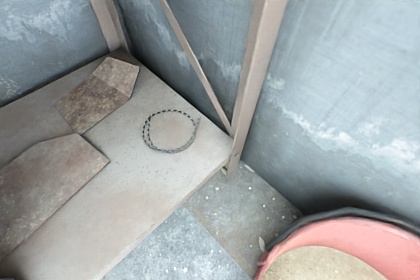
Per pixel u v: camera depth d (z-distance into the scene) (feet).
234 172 1.726
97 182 1.258
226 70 1.282
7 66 1.510
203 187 1.726
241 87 1.049
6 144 1.382
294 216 1.610
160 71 1.965
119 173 1.288
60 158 1.315
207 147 1.383
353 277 1.005
